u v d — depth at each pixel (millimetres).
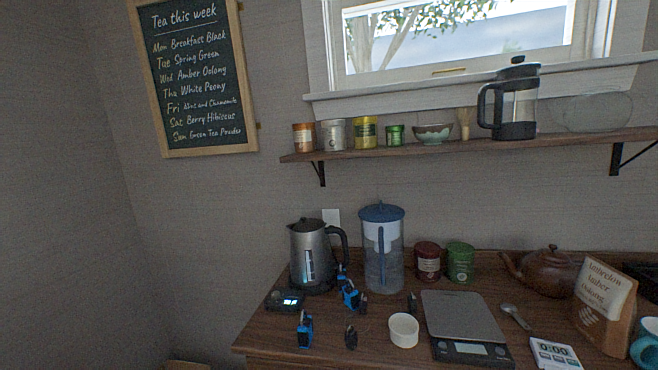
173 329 1334
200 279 1211
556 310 670
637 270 702
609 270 540
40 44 897
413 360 566
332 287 835
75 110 991
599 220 797
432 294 731
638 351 475
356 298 724
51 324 895
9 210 808
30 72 869
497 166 824
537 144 612
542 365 520
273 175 1001
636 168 746
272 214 1044
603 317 538
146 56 977
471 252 782
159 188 1136
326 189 968
